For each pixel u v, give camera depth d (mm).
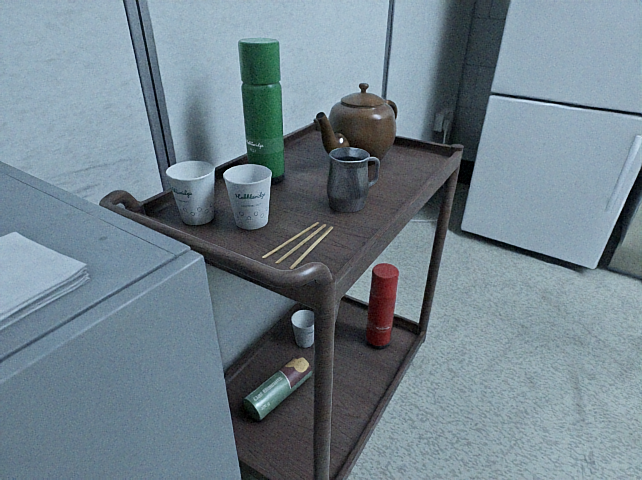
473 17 2159
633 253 1766
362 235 709
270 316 1371
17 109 601
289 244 683
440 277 1781
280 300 1394
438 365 1380
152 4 720
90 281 356
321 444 738
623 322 1563
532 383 1323
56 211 458
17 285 338
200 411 466
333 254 660
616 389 1308
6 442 287
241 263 524
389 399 1116
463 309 1613
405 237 2049
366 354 1251
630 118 1478
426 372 1355
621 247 1781
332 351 623
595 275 1807
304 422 1059
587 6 1408
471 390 1298
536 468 1095
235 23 883
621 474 1085
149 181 824
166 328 382
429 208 2306
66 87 646
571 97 1546
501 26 2112
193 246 559
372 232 718
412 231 2098
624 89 1451
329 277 544
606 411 1241
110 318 327
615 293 1706
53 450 320
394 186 875
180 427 445
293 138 1093
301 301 583
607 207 1588
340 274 580
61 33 618
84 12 635
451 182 1035
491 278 1780
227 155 982
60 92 641
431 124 2130
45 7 592
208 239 693
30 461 307
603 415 1230
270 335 1296
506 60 1609
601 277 1795
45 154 650
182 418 443
